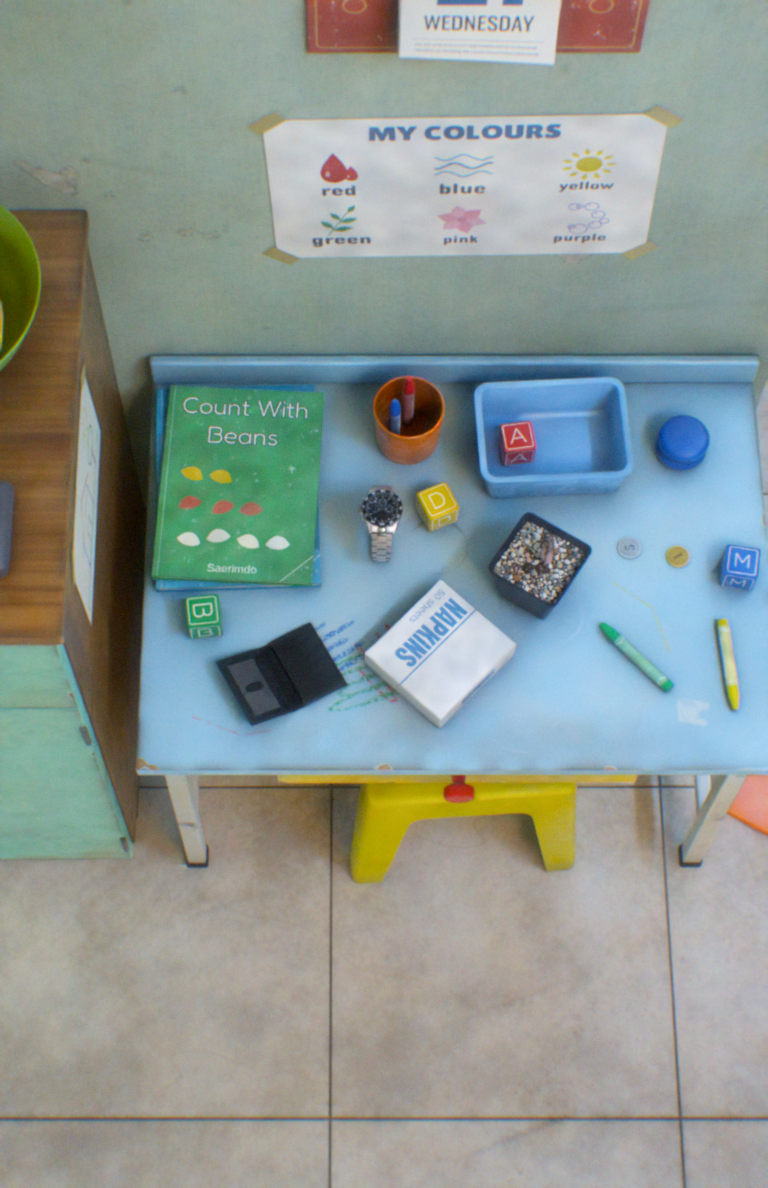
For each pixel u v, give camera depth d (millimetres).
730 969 2502
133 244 2078
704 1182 2403
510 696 2154
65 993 2492
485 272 2126
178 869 2553
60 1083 2449
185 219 2037
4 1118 2434
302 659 2165
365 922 2526
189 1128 2428
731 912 2531
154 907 2534
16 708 2018
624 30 1768
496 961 2506
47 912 2532
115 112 1879
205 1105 2439
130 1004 2486
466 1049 2464
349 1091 2445
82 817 2338
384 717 2145
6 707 2011
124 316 2205
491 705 2150
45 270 1988
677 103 1867
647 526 2231
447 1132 2426
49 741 2102
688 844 2493
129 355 2280
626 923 2525
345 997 2489
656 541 2224
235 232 2058
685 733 2137
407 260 2105
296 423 2259
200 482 2231
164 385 2301
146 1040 2469
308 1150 2418
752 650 2174
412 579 2207
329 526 2232
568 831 2437
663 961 2506
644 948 2513
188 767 2123
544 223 2041
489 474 2190
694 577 2207
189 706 2150
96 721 2133
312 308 2190
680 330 2232
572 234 2059
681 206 2017
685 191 1993
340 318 2209
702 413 2286
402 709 2148
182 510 2218
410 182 1977
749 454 2266
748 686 2158
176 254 2095
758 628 2184
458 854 2560
